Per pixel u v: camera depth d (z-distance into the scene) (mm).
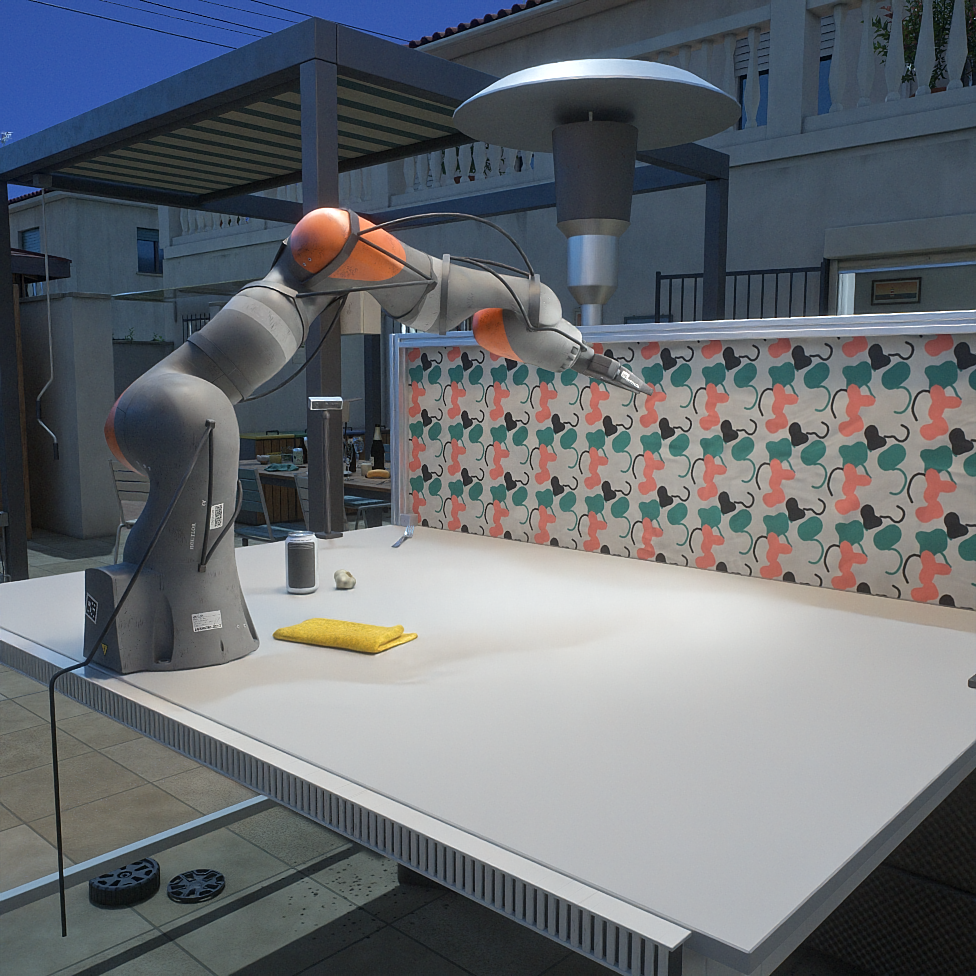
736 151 7105
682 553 2253
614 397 2344
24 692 4075
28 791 3107
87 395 7799
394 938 2301
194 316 12584
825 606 1866
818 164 6732
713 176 5595
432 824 960
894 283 10803
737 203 7178
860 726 1225
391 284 1590
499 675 1430
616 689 1367
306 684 1385
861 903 2095
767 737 1187
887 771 1085
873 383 1923
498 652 1549
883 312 10910
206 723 1237
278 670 1451
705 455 2190
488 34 12179
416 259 1712
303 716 1255
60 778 3207
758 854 896
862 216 6554
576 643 1602
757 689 1369
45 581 2071
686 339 2153
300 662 1492
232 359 1554
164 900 2464
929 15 6238
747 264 7164
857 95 9446
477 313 1848
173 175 6017
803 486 2039
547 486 2508
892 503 1918
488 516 2658
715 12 10406
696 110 2647
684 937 768
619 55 7777
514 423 2566
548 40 11979
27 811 2964
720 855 894
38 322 8114
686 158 5360
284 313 1580
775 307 6824
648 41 7582
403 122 4743
